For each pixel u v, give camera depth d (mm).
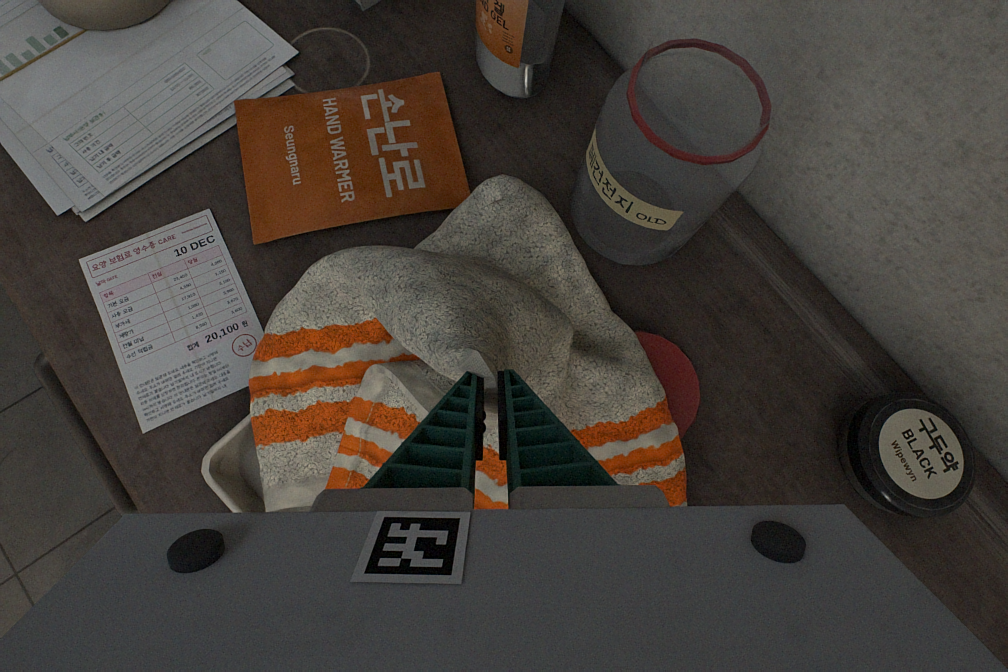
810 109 284
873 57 244
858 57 249
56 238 307
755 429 311
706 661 52
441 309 188
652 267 333
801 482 305
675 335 322
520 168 344
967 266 266
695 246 339
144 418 284
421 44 363
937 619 57
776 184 331
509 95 358
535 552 66
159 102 331
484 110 353
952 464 292
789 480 304
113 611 57
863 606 58
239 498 266
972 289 271
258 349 266
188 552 63
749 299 332
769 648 53
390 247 233
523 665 52
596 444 282
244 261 312
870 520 302
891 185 273
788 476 305
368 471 265
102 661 52
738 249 341
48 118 322
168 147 323
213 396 289
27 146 317
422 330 185
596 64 370
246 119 331
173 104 331
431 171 327
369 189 318
